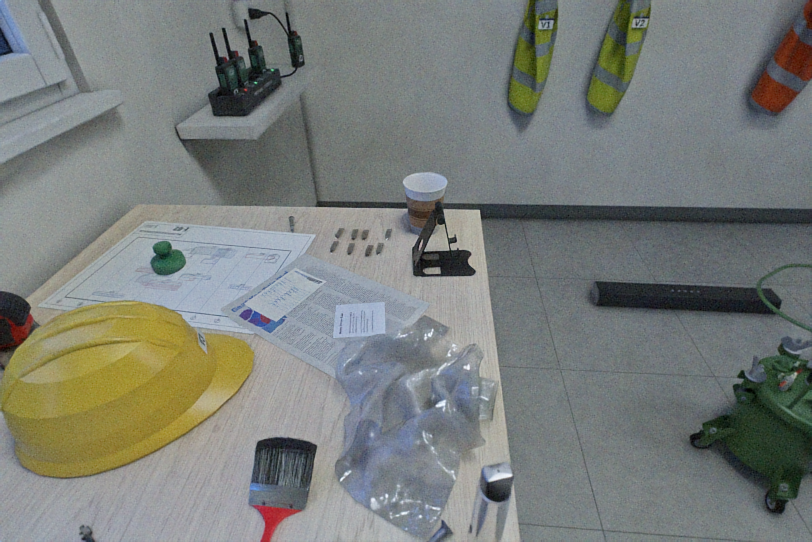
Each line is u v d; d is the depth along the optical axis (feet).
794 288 6.866
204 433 1.807
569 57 6.950
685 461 4.667
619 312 6.536
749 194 8.099
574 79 7.142
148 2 3.676
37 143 2.531
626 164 7.945
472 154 8.074
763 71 6.842
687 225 8.429
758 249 7.731
